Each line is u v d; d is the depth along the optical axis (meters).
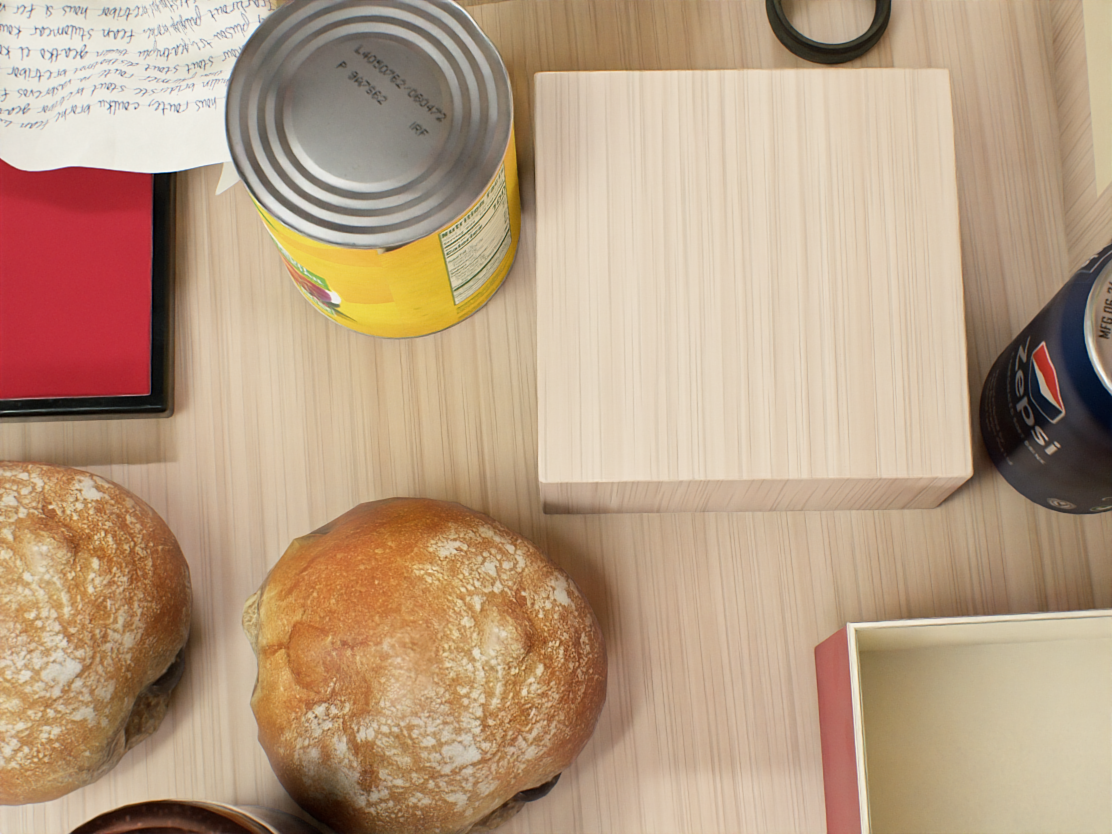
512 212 0.587
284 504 0.614
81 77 0.632
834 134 0.574
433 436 0.618
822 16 0.644
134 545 0.570
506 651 0.547
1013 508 0.613
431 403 0.620
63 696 0.551
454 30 0.537
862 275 0.565
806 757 0.599
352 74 0.534
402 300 0.580
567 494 0.575
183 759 0.599
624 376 0.560
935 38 0.643
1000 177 0.634
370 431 0.618
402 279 0.558
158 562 0.574
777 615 0.607
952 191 0.570
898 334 0.562
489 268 0.596
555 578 0.572
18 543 0.553
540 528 0.612
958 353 0.561
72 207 0.618
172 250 0.622
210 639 0.606
